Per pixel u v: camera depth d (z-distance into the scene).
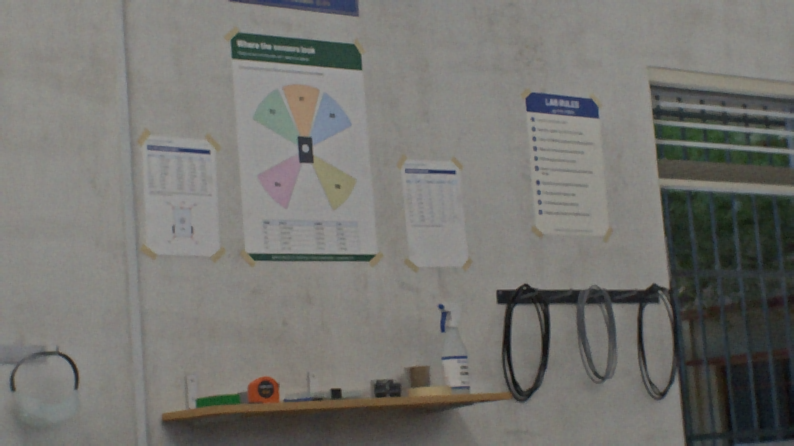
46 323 4.051
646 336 5.252
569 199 5.143
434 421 4.705
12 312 4.003
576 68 5.248
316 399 4.194
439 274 4.796
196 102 4.398
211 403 4.103
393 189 4.744
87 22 4.242
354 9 4.756
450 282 4.816
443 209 4.840
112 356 4.142
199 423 4.221
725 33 5.694
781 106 5.923
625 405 5.153
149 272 4.239
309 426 4.455
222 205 4.398
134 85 4.295
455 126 4.916
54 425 4.023
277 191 4.507
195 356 4.281
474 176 4.930
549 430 4.954
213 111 4.426
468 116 4.952
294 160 4.555
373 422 4.580
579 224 5.152
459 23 4.986
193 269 4.317
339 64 4.696
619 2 5.408
